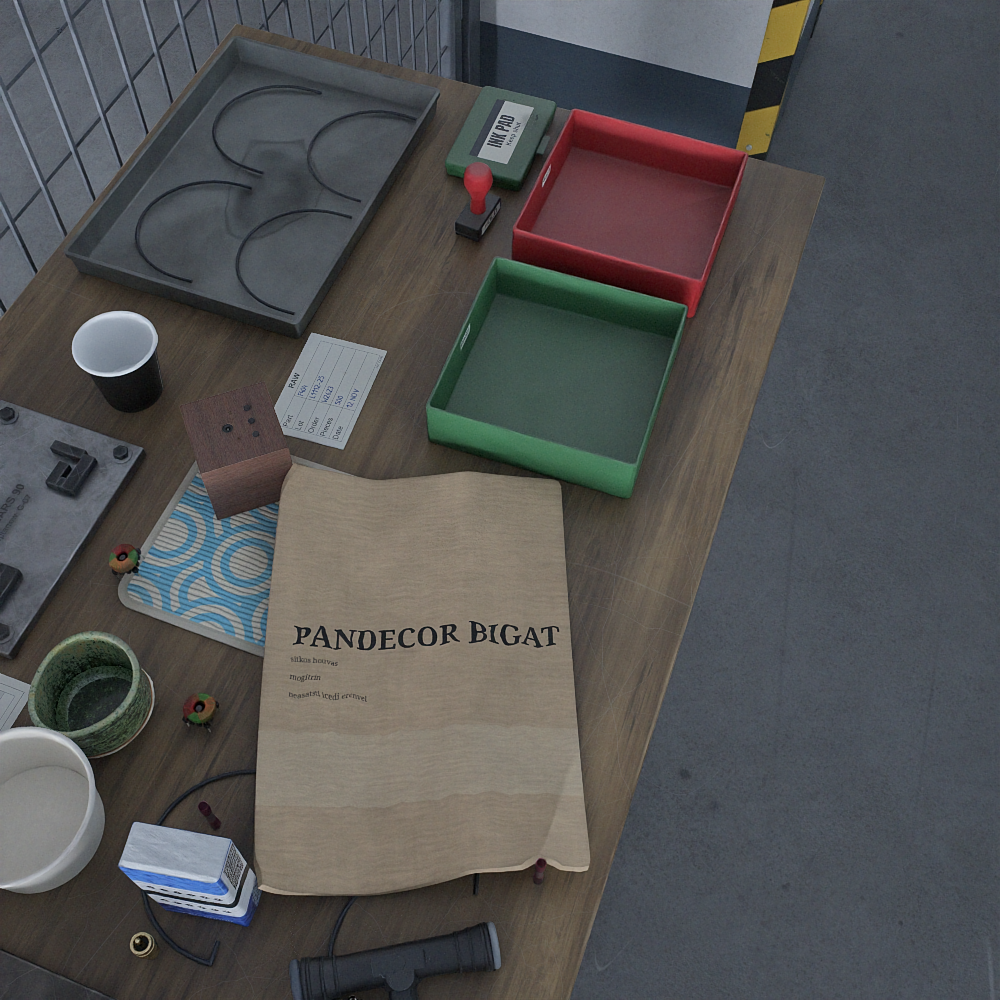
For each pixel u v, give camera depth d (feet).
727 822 4.963
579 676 2.500
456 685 2.434
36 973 2.123
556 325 3.017
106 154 7.127
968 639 5.450
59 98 7.398
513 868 2.174
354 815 2.307
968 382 6.281
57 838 2.272
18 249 6.686
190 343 2.980
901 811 5.002
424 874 2.210
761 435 6.066
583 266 3.034
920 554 5.695
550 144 3.409
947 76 7.671
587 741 2.422
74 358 2.704
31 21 7.814
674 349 2.808
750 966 4.650
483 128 3.365
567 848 2.215
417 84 3.420
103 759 2.383
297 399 2.885
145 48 7.682
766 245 3.203
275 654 2.435
